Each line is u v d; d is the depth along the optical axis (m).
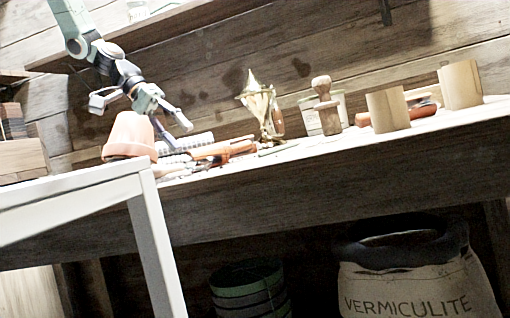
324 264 1.235
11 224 0.327
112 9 1.387
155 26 1.158
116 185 0.455
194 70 1.313
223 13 1.188
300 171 0.510
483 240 1.086
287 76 1.213
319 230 1.229
